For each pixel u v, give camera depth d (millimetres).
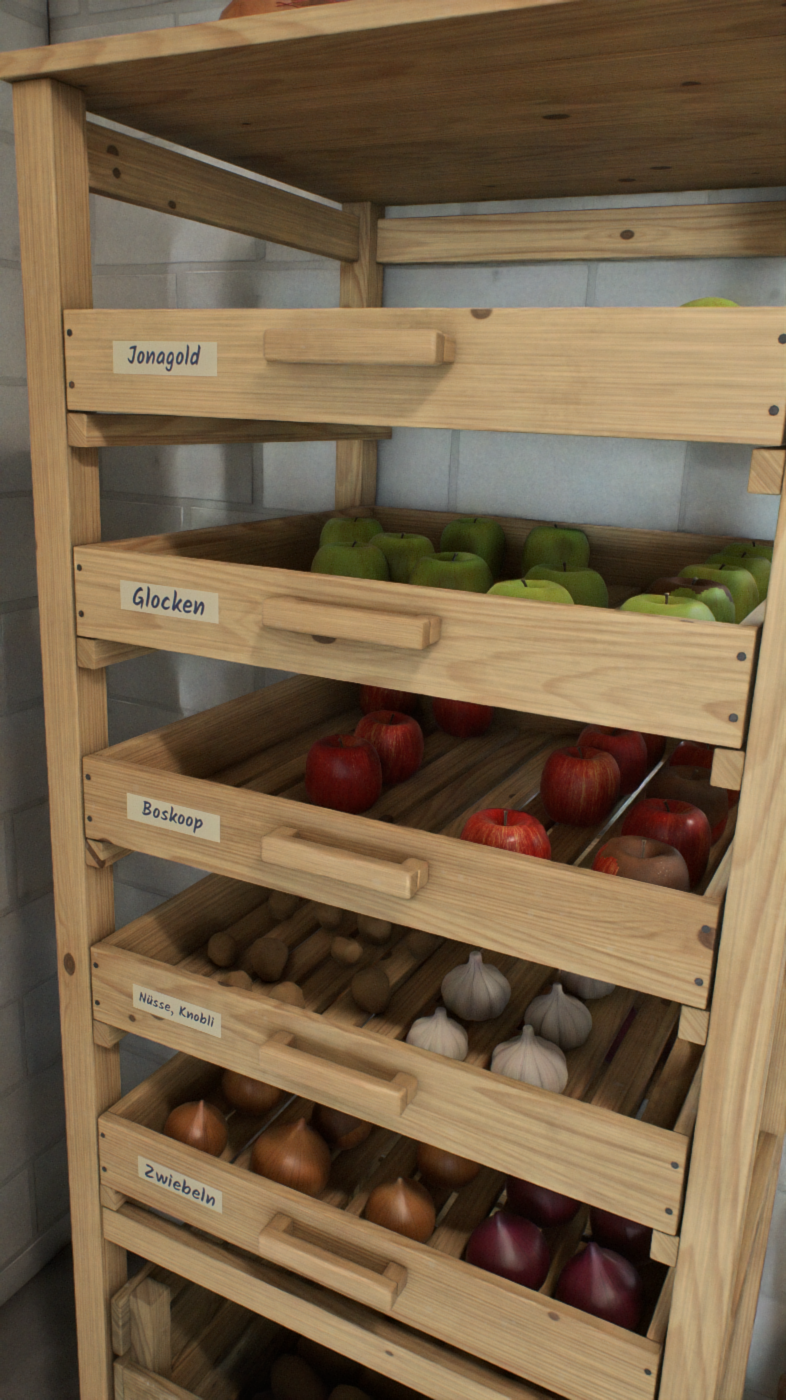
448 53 640
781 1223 1225
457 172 965
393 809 920
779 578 575
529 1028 806
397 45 629
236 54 657
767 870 613
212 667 1426
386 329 618
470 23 588
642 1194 700
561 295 1104
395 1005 929
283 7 763
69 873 885
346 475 1204
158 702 1484
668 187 994
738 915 628
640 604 657
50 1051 1620
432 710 1142
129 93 752
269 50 647
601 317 587
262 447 1314
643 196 1047
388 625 658
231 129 842
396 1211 864
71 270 763
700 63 640
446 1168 931
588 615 629
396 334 613
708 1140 669
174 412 732
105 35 1284
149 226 1316
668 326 572
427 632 656
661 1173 690
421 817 905
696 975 648
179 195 870
